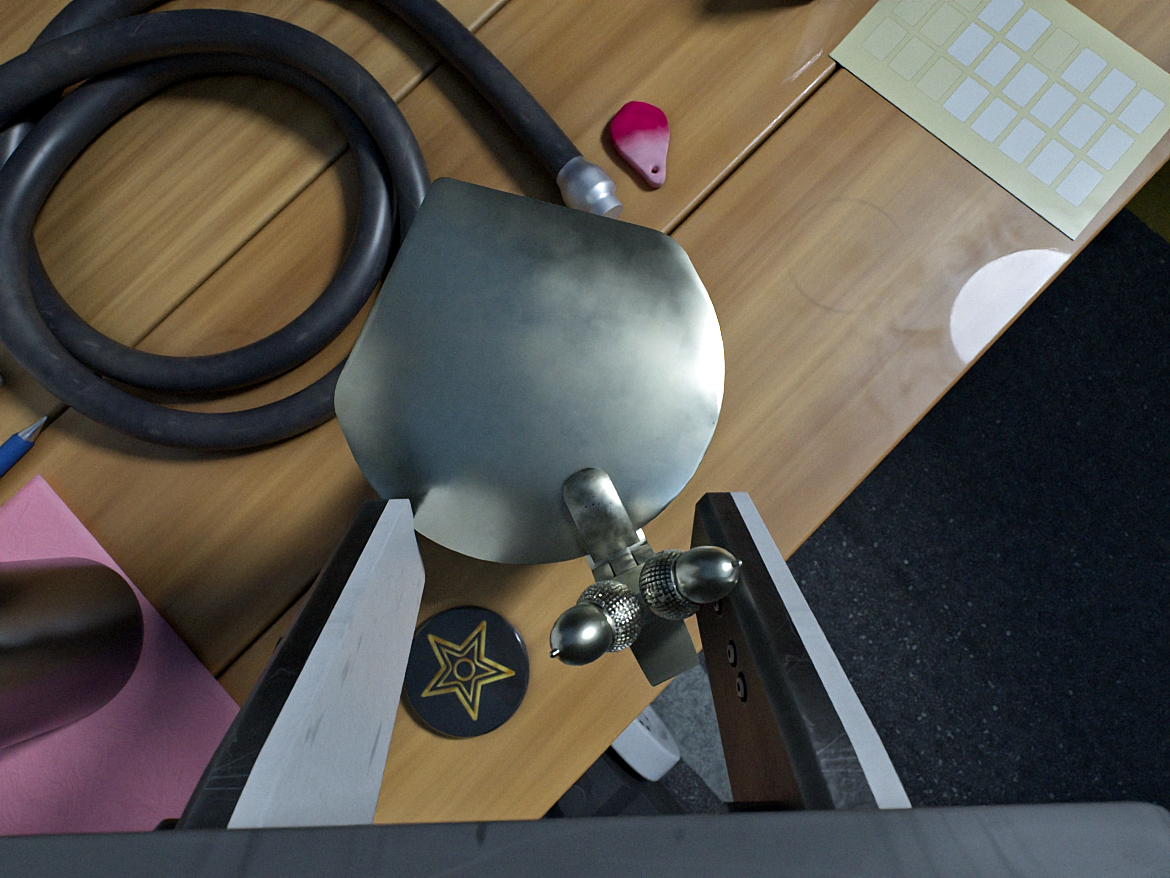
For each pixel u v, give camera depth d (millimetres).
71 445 287
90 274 297
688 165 295
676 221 292
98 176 303
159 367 271
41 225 301
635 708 265
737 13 304
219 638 274
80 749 267
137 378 272
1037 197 287
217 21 272
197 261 296
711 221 291
